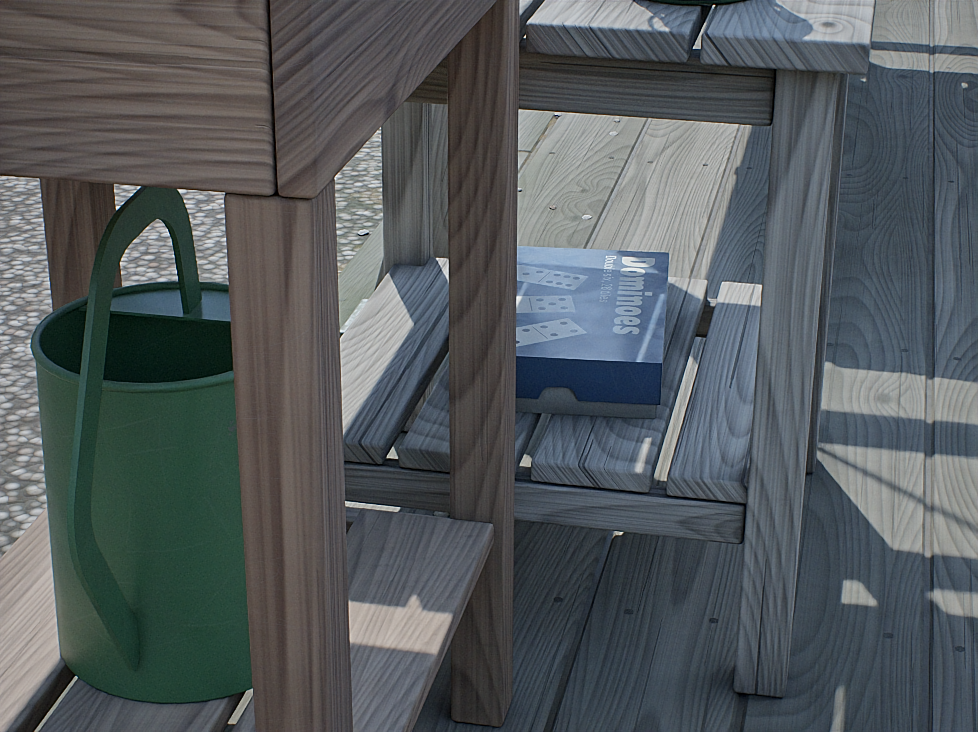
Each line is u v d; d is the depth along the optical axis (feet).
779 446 4.403
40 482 5.737
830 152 4.095
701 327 5.710
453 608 3.982
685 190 8.240
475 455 4.271
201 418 3.423
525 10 4.184
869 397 6.306
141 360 3.882
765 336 4.297
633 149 8.798
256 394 2.752
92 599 3.371
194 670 3.621
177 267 3.644
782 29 4.007
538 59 4.177
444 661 4.843
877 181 8.367
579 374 4.775
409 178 5.680
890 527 5.493
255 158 2.582
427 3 3.105
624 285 5.214
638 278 5.263
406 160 5.658
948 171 8.501
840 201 8.117
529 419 4.816
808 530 5.476
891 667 4.821
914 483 5.744
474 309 4.121
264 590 2.893
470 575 4.110
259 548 2.863
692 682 4.758
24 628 3.896
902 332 6.812
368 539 4.246
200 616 3.578
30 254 7.511
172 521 3.488
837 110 5.311
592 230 7.780
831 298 7.106
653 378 4.757
